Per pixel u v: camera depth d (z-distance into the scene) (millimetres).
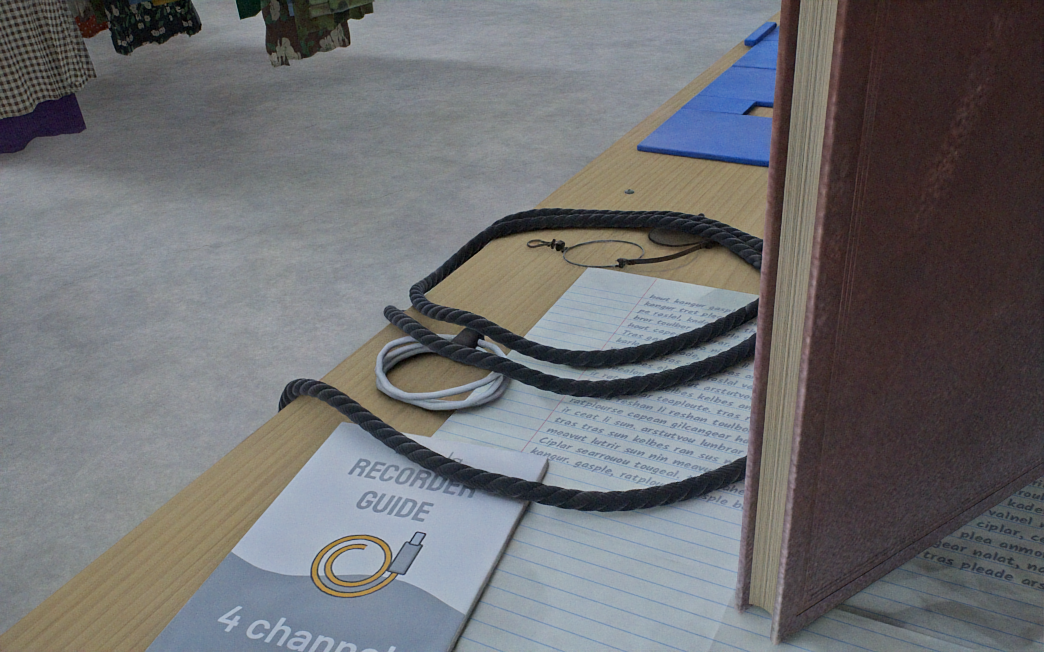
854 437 289
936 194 261
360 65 3960
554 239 585
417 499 384
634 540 363
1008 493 368
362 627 328
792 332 270
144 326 2121
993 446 344
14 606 1404
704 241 574
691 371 448
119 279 2336
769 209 253
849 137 231
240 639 326
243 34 4590
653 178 678
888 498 316
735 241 562
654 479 393
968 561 343
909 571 341
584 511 378
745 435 414
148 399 1864
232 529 383
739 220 608
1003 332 313
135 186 2886
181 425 1780
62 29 2251
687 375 447
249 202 2720
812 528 298
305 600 340
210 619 335
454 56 3996
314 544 365
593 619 330
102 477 1658
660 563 351
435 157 2951
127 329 2114
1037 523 358
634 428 424
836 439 284
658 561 352
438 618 329
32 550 1507
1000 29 246
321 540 366
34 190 2908
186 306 2192
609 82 3537
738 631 322
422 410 447
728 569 347
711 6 4517
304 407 455
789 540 293
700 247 572
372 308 2131
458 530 367
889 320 273
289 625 330
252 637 327
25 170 3072
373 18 4727
